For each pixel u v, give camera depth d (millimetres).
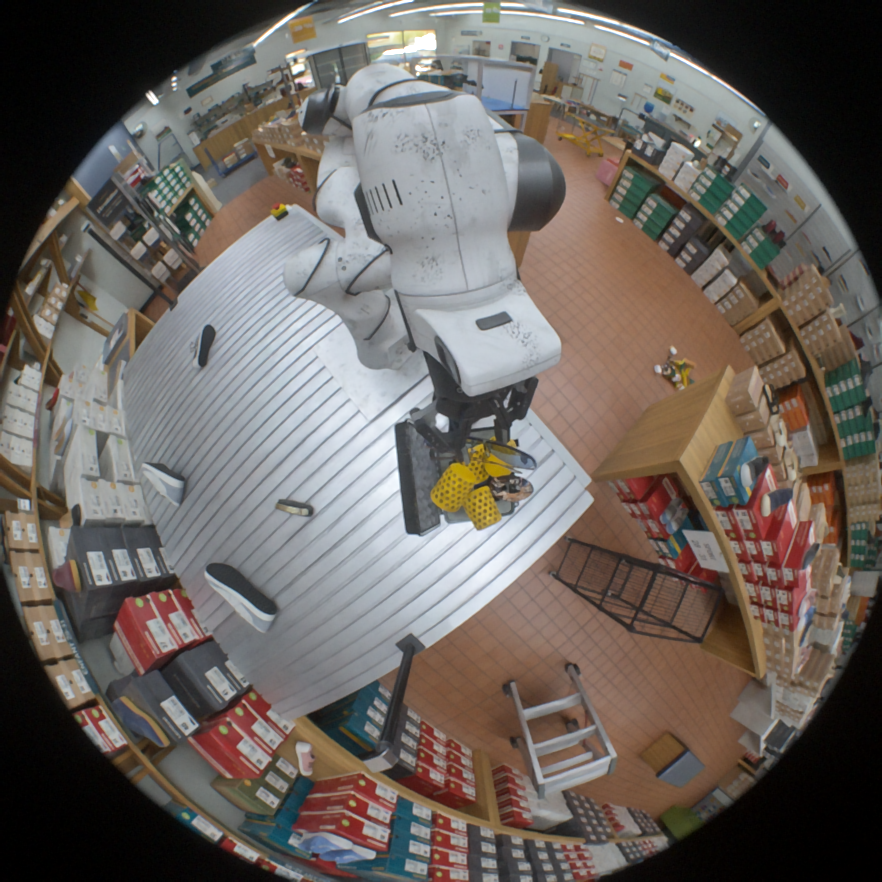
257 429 755
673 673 1310
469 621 1481
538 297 1851
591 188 2209
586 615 1467
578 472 726
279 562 683
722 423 861
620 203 2024
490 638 1458
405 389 751
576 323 1813
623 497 1529
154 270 1335
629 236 2041
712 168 797
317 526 703
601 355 1769
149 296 1936
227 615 644
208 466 732
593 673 1377
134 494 696
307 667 623
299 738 640
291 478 725
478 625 1476
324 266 399
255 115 2379
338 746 674
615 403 1707
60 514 423
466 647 1449
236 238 2106
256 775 302
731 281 1519
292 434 747
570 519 701
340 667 637
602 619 1456
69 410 436
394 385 754
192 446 744
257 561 682
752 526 602
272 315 824
